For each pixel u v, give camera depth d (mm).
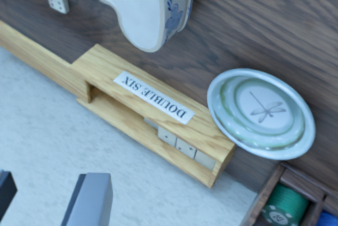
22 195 399
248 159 380
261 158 365
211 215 414
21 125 449
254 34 262
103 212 76
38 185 408
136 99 354
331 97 261
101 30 370
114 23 350
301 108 254
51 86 488
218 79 284
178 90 366
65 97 481
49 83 490
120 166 434
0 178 83
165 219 405
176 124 343
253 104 303
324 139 295
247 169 394
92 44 399
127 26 265
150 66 365
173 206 414
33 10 422
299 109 273
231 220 413
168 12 235
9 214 385
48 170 420
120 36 359
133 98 355
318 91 264
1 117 451
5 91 474
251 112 311
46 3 395
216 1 261
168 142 390
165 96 360
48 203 398
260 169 380
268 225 358
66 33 415
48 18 415
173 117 347
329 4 213
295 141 296
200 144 333
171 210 411
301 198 335
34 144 436
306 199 339
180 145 380
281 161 342
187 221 406
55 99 477
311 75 258
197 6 275
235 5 254
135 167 436
